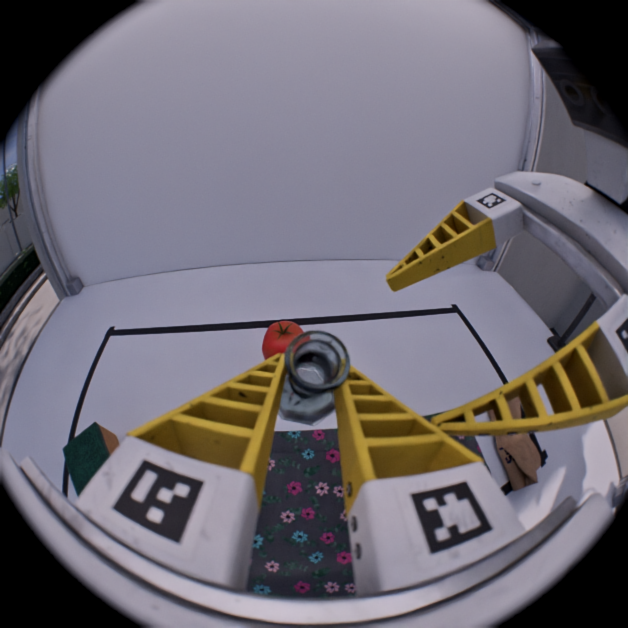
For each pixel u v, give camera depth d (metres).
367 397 0.065
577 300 1.401
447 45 0.159
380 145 0.342
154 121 0.224
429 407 0.254
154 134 0.243
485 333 0.361
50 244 0.256
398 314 0.384
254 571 0.103
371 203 0.427
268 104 0.264
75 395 0.193
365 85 0.254
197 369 0.274
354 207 0.430
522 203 0.076
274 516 0.154
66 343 0.255
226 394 0.061
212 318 0.348
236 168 0.336
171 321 0.334
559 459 0.154
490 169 0.376
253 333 0.331
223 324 0.340
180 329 0.323
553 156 0.485
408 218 0.461
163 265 0.432
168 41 0.104
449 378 0.288
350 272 0.474
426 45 0.172
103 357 0.257
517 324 0.389
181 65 0.161
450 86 0.239
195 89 0.209
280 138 0.314
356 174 0.381
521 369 0.296
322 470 0.195
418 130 0.320
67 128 0.122
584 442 0.152
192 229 0.396
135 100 0.175
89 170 0.225
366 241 0.489
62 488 0.079
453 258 0.097
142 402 0.222
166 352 0.287
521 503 0.129
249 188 0.368
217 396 0.058
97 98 0.121
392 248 0.512
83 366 0.234
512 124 0.276
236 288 0.410
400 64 0.216
